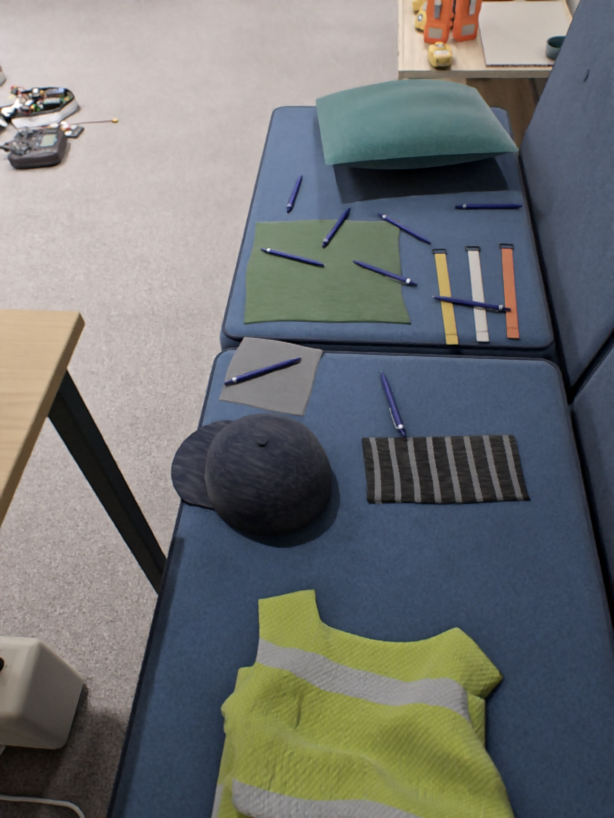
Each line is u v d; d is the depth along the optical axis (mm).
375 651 801
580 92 1321
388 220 1327
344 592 852
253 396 1063
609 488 993
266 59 2749
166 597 863
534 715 752
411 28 1847
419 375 1076
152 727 761
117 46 2890
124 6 3165
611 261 1087
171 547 909
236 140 2360
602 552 993
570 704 757
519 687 771
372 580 861
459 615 827
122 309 1832
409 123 1317
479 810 654
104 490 926
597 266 1137
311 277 1237
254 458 864
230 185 2186
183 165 2274
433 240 1291
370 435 1006
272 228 1335
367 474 958
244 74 2674
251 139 2360
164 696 782
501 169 1432
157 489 1461
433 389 1057
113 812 715
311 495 879
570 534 889
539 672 781
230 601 851
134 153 2336
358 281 1224
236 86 2613
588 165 1233
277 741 696
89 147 2374
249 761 670
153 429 1566
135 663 1227
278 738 700
